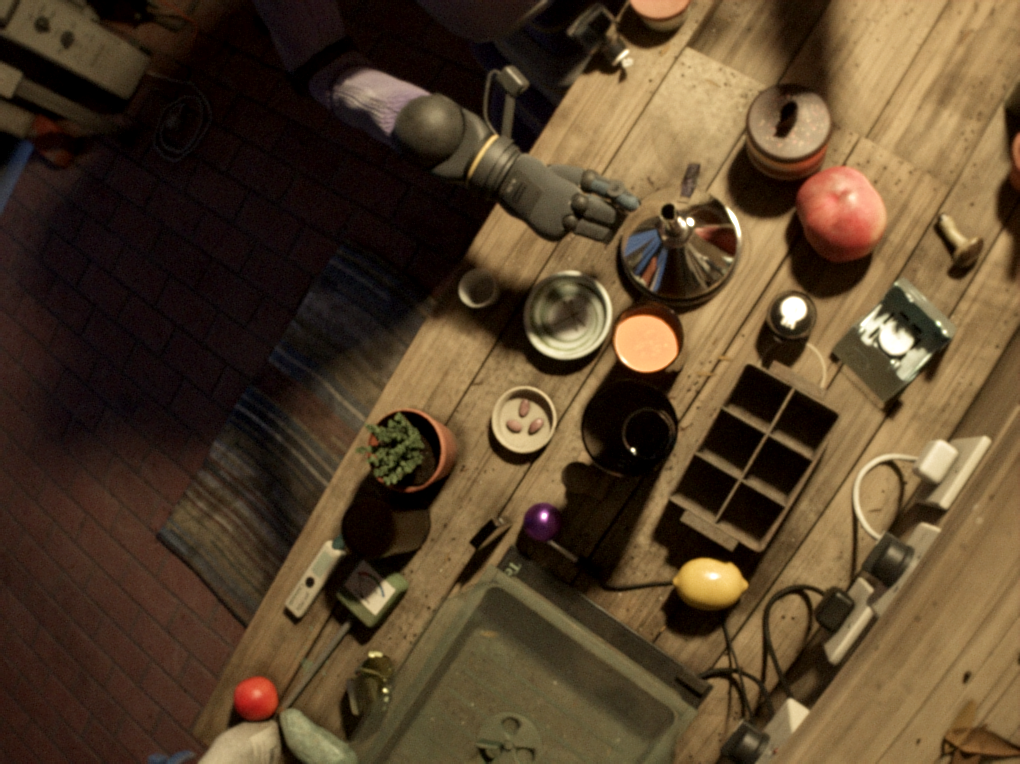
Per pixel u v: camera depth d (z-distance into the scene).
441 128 0.697
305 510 1.950
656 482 0.832
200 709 2.071
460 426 0.895
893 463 0.760
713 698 0.816
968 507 0.181
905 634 0.180
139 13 2.036
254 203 1.996
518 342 0.874
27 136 2.189
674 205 0.703
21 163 2.268
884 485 0.763
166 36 2.095
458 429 0.895
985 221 0.726
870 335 0.765
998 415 0.621
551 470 0.865
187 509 2.056
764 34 0.815
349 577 0.902
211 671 2.053
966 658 0.176
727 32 0.827
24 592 2.274
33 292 2.248
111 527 2.154
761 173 0.779
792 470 0.788
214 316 2.034
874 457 0.766
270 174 1.982
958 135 0.757
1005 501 0.173
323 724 0.953
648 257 0.783
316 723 0.956
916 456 0.753
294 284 1.960
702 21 0.813
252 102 2.000
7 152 2.295
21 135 2.184
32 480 2.251
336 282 1.914
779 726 0.558
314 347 1.934
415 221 1.860
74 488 2.196
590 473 0.759
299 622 0.960
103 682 2.176
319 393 1.934
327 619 0.951
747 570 0.805
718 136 0.805
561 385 0.860
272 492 1.978
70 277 2.197
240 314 2.009
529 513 0.833
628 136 0.834
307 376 1.942
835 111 0.796
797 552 0.791
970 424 0.700
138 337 2.114
